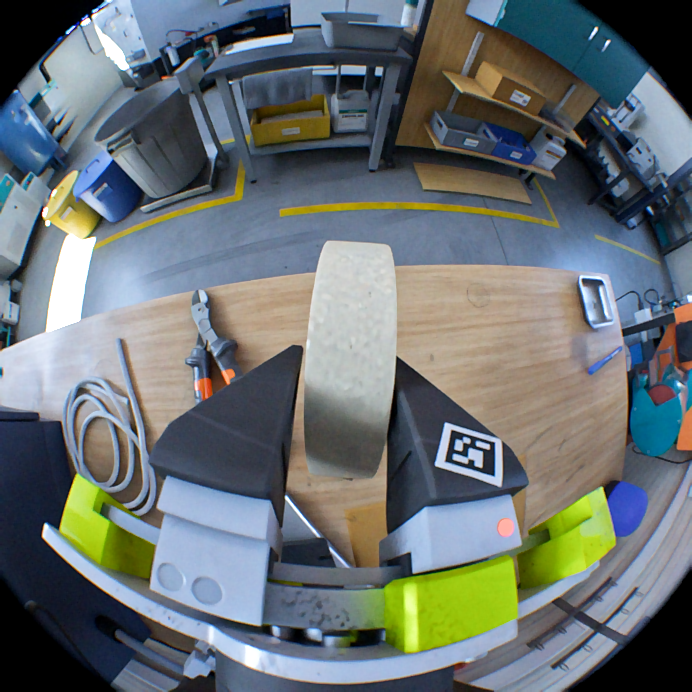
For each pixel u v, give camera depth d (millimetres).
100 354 264
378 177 1357
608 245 1466
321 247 1264
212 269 1223
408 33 521
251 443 51
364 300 81
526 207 1410
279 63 556
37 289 1140
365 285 83
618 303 1364
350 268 87
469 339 290
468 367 285
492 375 285
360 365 76
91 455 238
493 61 524
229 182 1316
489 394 281
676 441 291
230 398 63
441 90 807
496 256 1315
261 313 283
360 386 77
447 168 1388
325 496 256
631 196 1178
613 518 188
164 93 740
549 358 293
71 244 1218
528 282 308
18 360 241
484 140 922
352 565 241
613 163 1221
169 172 1014
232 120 826
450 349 287
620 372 299
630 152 722
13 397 225
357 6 575
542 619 202
